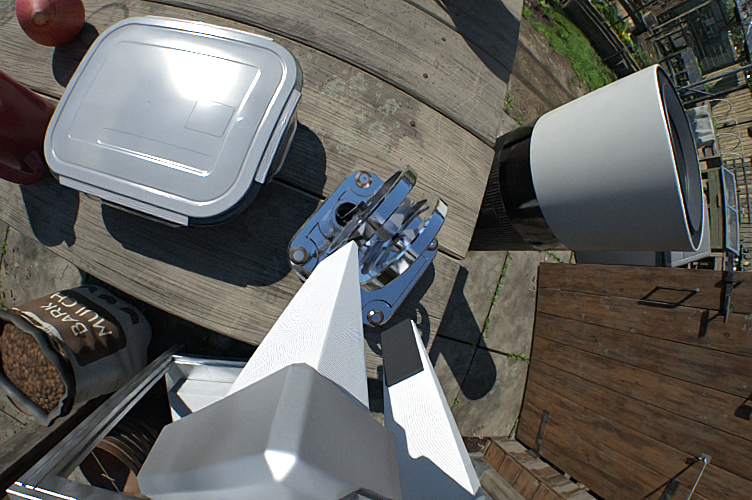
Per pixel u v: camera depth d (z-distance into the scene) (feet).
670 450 1.732
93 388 1.434
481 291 4.082
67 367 1.170
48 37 0.304
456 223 0.915
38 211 0.446
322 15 0.727
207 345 2.845
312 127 0.746
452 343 3.936
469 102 0.926
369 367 0.831
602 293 3.177
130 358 2.040
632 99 0.576
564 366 3.721
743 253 8.324
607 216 0.807
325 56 0.743
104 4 0.431
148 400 2.423
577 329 3.563
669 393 1.978
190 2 0.563
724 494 0.924
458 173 0.913
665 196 0.557
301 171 0.743
